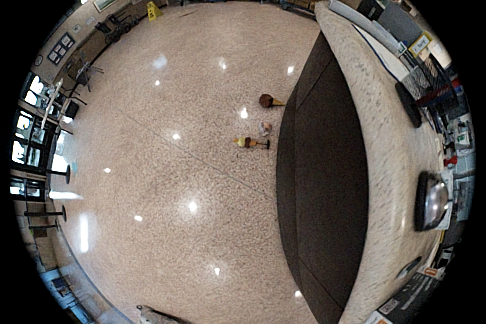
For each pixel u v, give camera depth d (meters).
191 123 0.885
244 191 0.804
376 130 0.091
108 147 0.867
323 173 0.292
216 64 0.994
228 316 0.601
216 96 0.924
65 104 1.108
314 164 0.341
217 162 0.836
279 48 1.049
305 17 1.339
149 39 1.211
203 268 0.707
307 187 0.379
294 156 0.520
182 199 0.795
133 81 1.006
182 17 1.343
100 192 0.788
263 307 0.627
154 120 0.898
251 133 0.868
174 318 0.556
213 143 0.858
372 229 0.086
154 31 1.279
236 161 0.837
